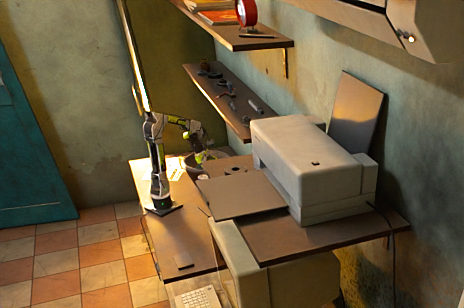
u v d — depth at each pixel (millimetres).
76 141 3271
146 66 2378
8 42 2751
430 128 931
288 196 1152
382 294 1379
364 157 1084
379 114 1062
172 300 1676
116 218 3511
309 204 1048
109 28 2924
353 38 1110
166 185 2122
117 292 2825
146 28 2269
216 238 1370
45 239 3263
